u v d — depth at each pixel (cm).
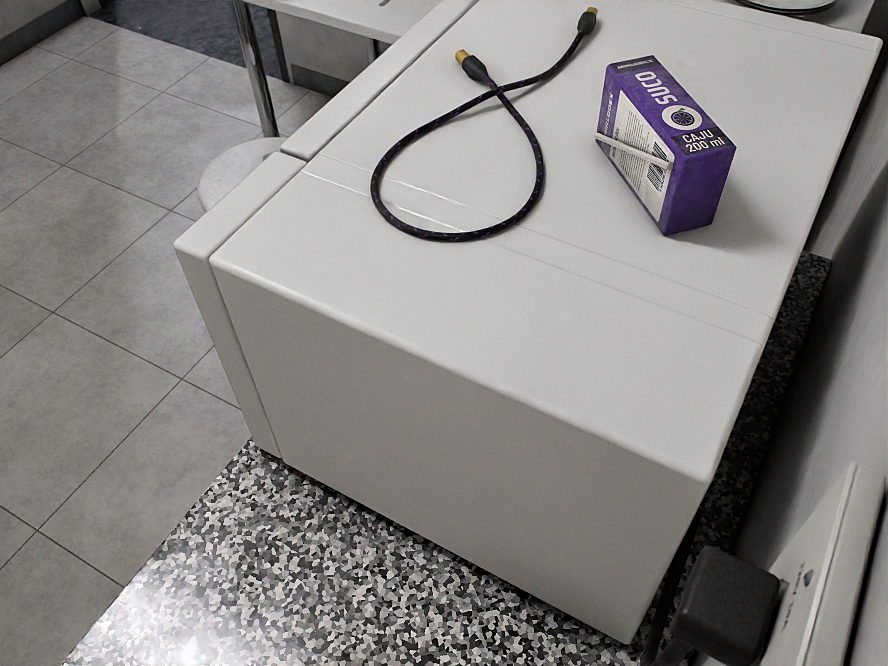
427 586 62.1
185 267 50.9
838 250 85.6
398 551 64.1
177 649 59.5
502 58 62.0
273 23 252.0
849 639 23.1
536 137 55.3
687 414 40.1
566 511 47.3
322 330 47.1
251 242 49.2
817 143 54.1
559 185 51.9
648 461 39.1
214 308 53.1
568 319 44.4
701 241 48.2
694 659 59.1
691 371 41.9
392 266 47.5
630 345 43.1
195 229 50.4
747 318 44.1
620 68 49.6
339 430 56.5
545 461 44.4
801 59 60.9
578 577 53.2
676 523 41.9
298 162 54.5
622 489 42.3
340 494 67.5
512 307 45.1
